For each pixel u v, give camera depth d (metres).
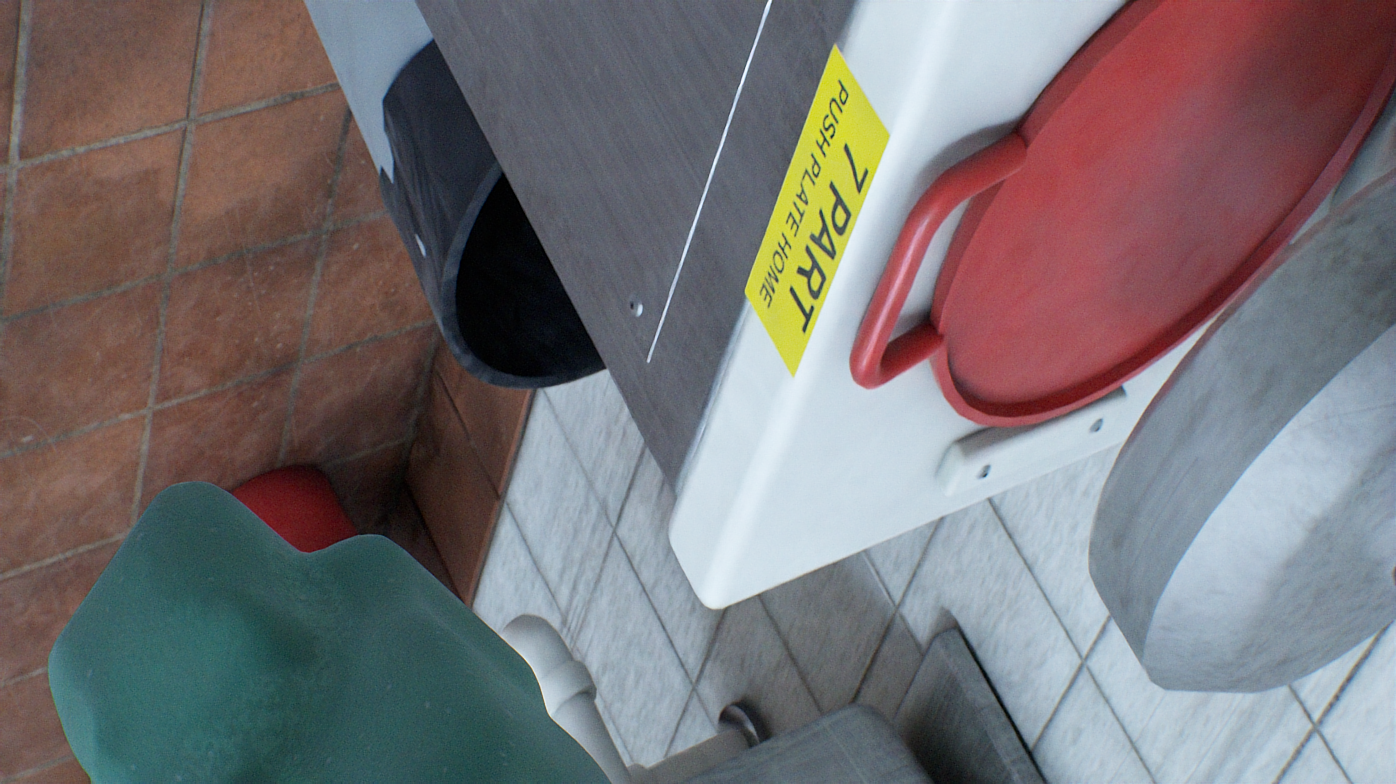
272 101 2.051
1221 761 1.575
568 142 1.220
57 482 2.239
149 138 1.996
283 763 0.138
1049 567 1.687
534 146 1.251
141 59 1.929
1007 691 1.756
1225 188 1.166
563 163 1.229
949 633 1.779
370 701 0.135
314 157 2.131
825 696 1.964
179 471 2.335
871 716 1.773
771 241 1.066
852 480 1.167
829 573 1.924
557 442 2.273
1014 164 1.010
